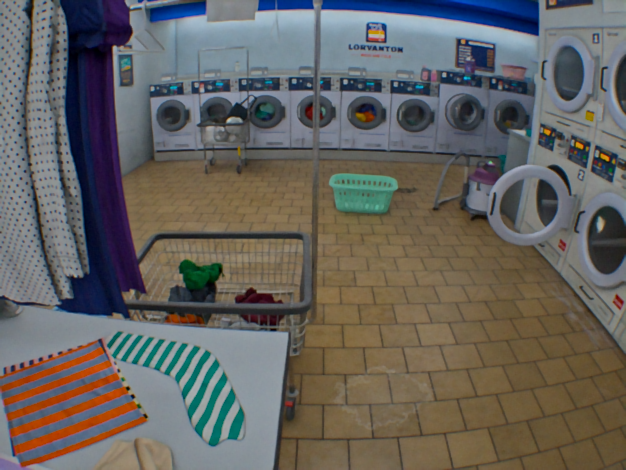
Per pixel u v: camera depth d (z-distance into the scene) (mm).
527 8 4290
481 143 5345
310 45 6182
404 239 3147
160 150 5492
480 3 4340
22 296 457
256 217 3541
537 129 2873
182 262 1606
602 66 1842
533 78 6224
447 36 5999
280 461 1290
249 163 5300
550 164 2709
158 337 729
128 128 4851
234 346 720
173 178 4691
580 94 2121
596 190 2103
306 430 1448
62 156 356
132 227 3310
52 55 309
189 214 3599
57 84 327
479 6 4435
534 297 2316
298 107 5125
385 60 6268
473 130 5265
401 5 4834
